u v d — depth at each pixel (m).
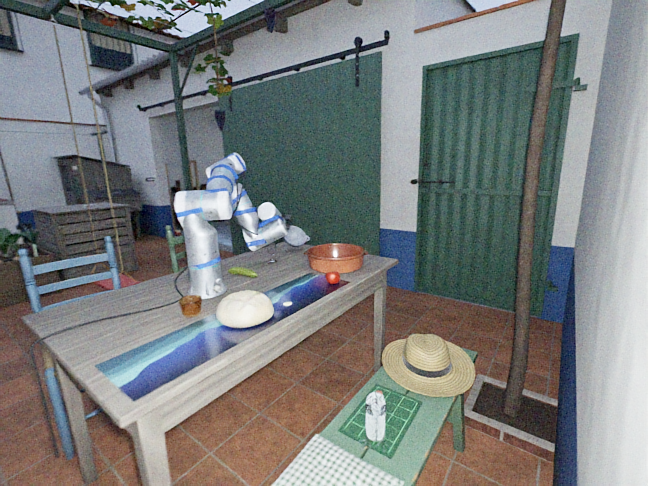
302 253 1.924
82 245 3.735
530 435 1.433
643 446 0.301
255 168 4.168
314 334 2.486
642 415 0.316
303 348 2.299
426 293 3.207
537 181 1.341
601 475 0.456
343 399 1.786
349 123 3.220
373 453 0.932
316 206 3.680
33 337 2.564
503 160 2.556
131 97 5.958
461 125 2.686
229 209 1.274
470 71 2.580
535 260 2.550
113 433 1.599
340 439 0.983
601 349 0.602
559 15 1.180
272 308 1.115
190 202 1.225
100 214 3.845
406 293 3.221
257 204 4.279
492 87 2.500
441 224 2.942
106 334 1.029
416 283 3.183
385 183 3.225
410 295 3.169
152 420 0.779
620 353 0.446
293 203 3.886
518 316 1.492
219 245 5.477
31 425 1.665
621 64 0.950
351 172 3.316
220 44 4.052
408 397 1.148
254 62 3.966
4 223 4.709
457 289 2.978
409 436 0.986
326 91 3.309
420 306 2.919
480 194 2.697
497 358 2.117
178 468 1.401
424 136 2.872
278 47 3.700
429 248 3.058
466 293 2.940
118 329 1.059
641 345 0.353
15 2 2.065
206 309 1.192
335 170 3.429
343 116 3.246
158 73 5.242
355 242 3.453
